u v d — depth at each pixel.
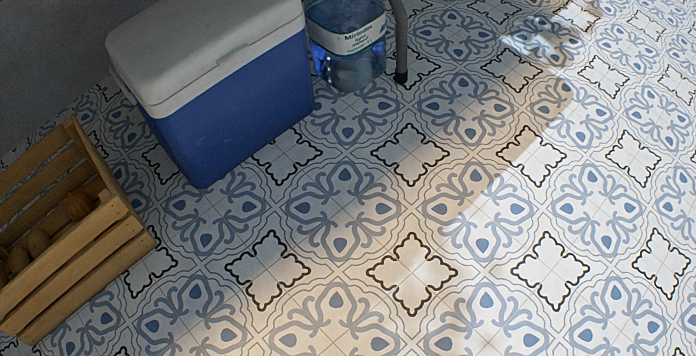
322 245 0.945
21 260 0.892
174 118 0.842
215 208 1.011
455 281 0.881
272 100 1.010
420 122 1.103
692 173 0.966
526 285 0.862
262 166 1.064
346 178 1.030
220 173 1.039
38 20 1.018
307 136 1.103
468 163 1.030
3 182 0.862
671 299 0.801
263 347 0.834
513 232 0.928
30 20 0.999
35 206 0.970
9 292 0.702
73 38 1.140
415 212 0.972
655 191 0.949
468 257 0.907
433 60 1.219
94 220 0.782
